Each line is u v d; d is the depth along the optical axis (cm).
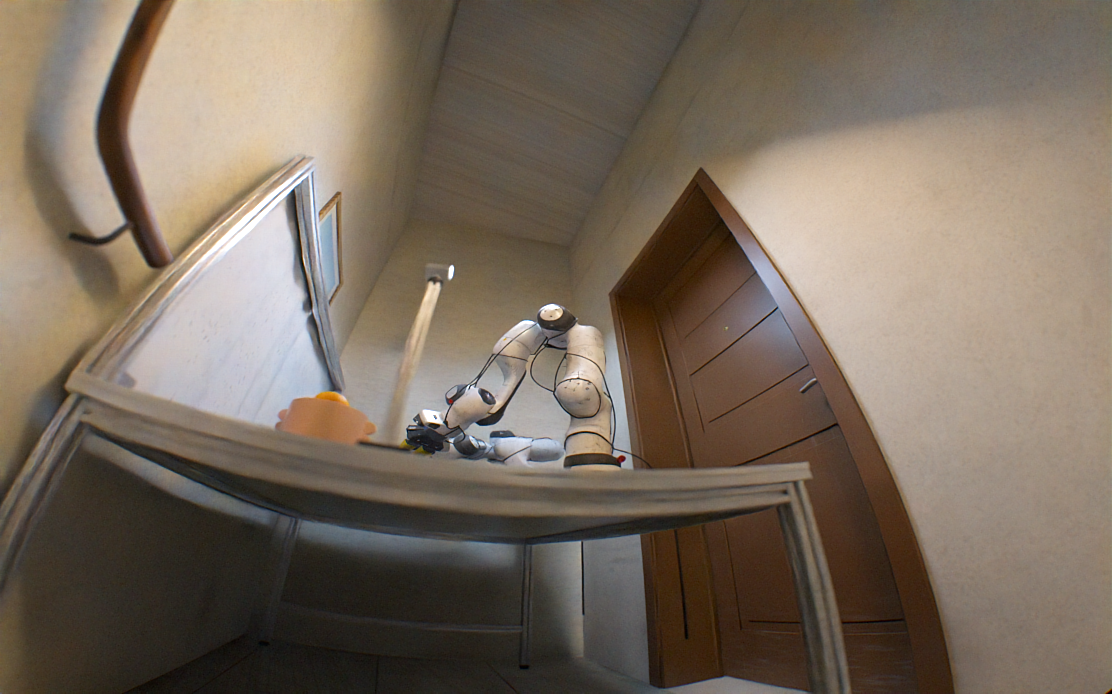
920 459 49.3
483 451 150.9
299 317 118.7
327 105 103.1
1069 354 32.6
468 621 108.0
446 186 308.8
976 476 38.2
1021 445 34.1
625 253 222.9
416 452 104.3
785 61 119.7
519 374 122.8
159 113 44.6
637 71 238.5
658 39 221.7
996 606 20.8
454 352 231.0
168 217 54.3
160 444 31.6
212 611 62.0
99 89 32.4
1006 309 45.0
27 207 27.6
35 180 27.8
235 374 81.2
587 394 96.3
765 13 134.2
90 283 39.6
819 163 99.1
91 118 33.0
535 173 299.1
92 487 36.5
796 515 40.9
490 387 216.7
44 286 31.6
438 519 78.9
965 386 47.7
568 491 40.7
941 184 62.2
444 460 40.0
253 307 85.5
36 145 26.6
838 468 81.0
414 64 175.0
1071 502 22.3
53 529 26.1
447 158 290.2
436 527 105.1
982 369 45.9
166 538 52.6
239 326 79.7
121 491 43.0
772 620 66.8
